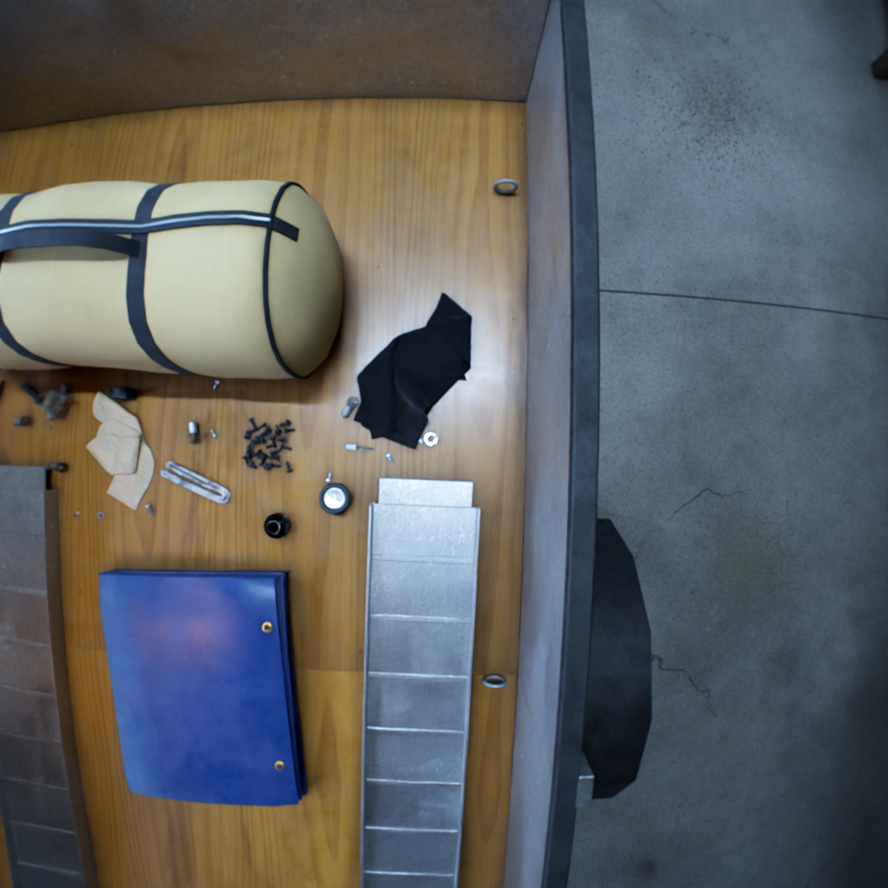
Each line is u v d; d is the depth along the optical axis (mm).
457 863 917
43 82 837
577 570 600
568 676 598
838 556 1501
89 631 966
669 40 1550
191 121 978
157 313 675
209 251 648
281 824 962
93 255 658
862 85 1550
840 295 1525
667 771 1481
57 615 948
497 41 805
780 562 1500
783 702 1487
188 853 960
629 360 1517
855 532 1503
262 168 977
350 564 968
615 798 1479
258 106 978
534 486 871
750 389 1515
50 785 934
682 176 1534
